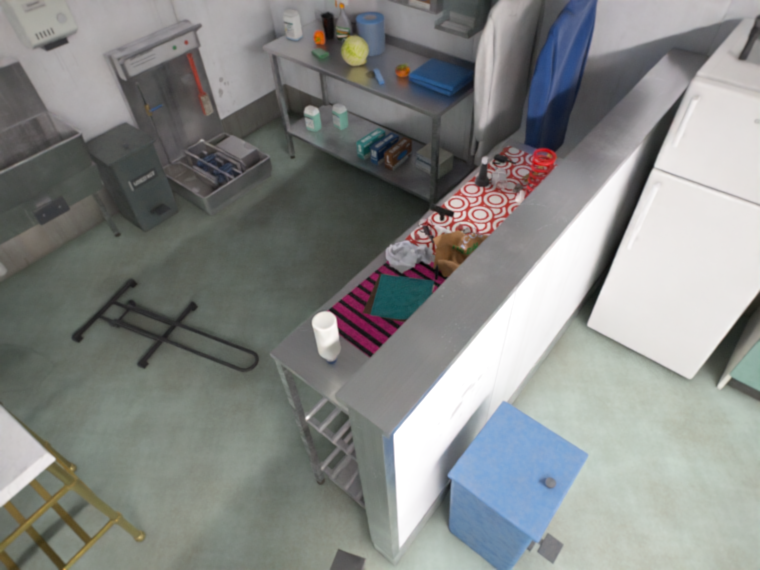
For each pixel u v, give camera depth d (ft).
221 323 9.961
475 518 6.320
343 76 10.280
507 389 7.780
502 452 6.031
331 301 5.789
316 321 4.808
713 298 7.515
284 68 13.900
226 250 11.249
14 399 9.037
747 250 6.786
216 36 12.060
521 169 7.214
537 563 7.118
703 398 8.633
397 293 5.803
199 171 12.279
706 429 8.285
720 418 8.398
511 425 6.243
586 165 6.030
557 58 7.365
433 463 6.156
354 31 11.500
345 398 4.170
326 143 12.338
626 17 7.963
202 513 7.686
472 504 6.076
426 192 11.047
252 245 11.324
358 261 10.911
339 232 11.506
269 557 7.271
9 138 9.451
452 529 7.248
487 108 8.465
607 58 8.492
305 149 13.596
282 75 14.080
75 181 9.696
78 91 10.318
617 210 8.027
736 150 6.156
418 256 5.996
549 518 5.550
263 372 9.220
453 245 5.956
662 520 7.429
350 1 11.137
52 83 9.906
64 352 9.642
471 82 9.969
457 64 10.311
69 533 7.575
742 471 7.845
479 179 6.956
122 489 7.958
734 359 8.629
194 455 8.267
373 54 10.767
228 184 11.864
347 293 5.857
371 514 6.056
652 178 7.005
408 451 5.044
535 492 5.727
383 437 4.183
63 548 7.447
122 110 11.156
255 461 8.169
